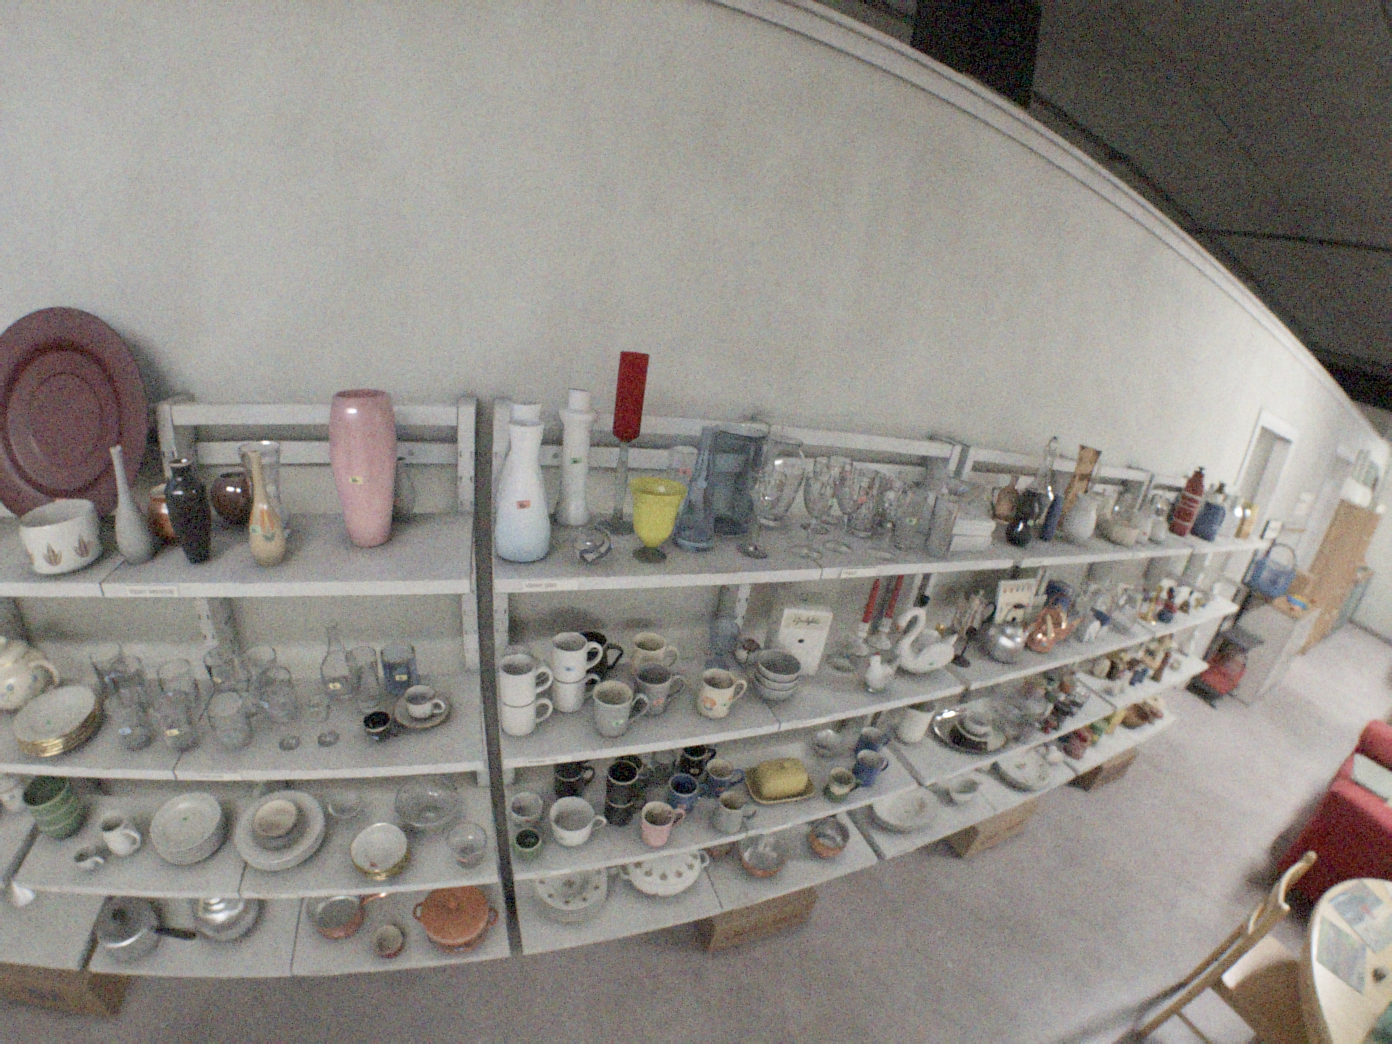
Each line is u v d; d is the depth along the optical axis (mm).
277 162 741
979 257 1322
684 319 1139
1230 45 1251
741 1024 1405
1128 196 1401
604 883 1415
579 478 1032
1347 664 4328
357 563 794
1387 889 1021
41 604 825
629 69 884
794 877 1623
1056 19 1565
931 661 1395
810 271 1187
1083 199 1361
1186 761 2748
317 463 985
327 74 708
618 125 927
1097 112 2166
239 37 618
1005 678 1499
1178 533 1878
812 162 1079
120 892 774
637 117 931
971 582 1846
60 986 798
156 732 793
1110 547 1526
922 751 1710
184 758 766
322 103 727
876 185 1148
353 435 750
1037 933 1733
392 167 822
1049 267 1418
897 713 2009
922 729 1710
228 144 692
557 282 1019
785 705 1258
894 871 2017
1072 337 1563
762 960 1622
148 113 607
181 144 656
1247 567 3151
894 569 1125
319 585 726
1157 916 1757
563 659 1069
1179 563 2570
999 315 1423
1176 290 1681
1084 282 1491
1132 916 1771
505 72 816
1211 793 2474
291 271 829
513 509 851
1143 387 1814
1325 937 926
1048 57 1852
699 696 1186
